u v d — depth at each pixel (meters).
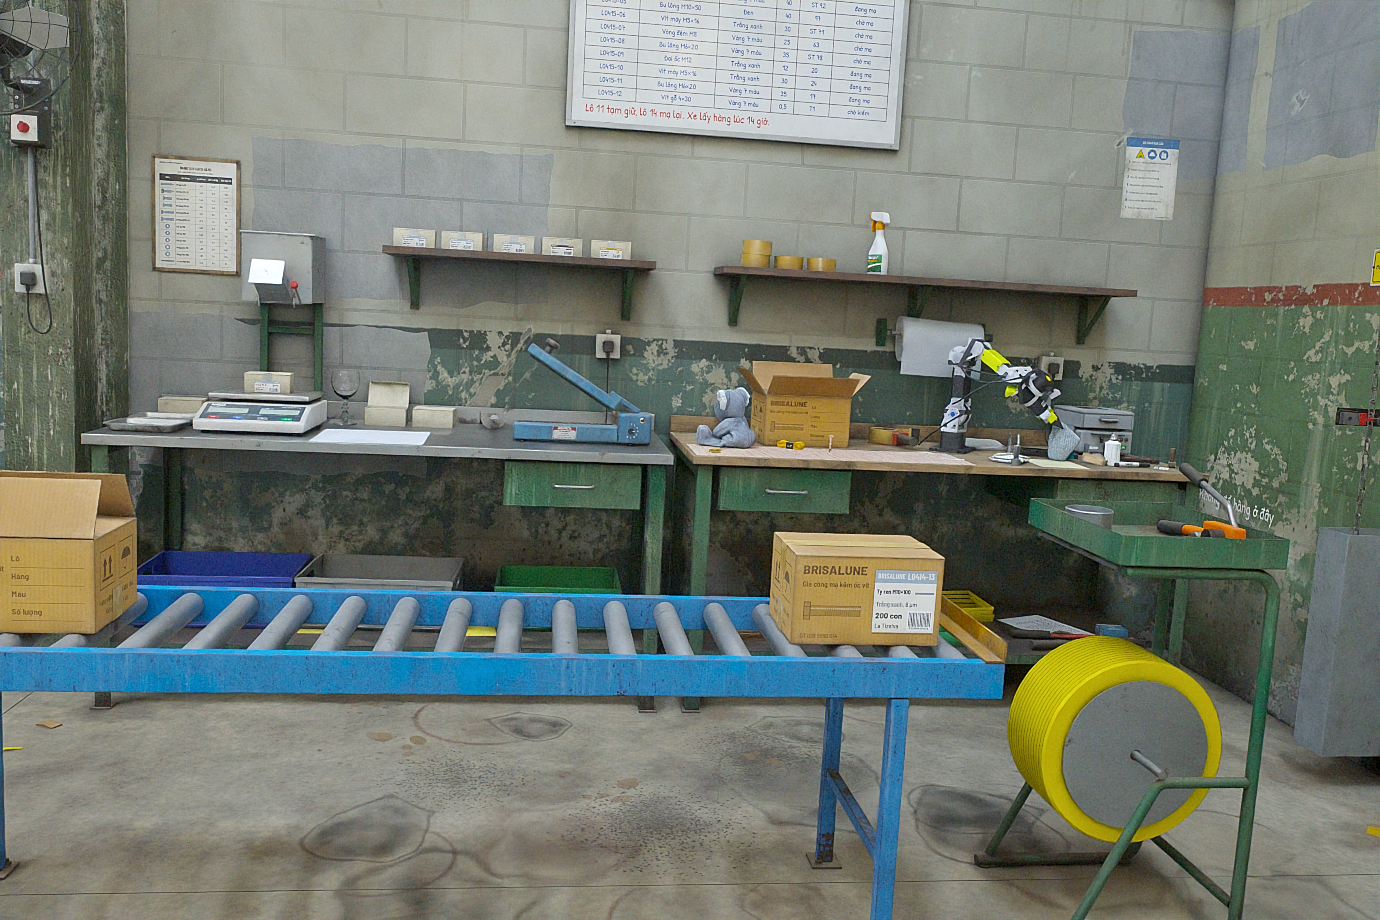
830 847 2.565
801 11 3.913
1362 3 3.464
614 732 3.306
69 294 3.323
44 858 2.412
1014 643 3.760
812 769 3.112
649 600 2.435
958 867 2.590
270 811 2.686
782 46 3.920
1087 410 3.978
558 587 3.881
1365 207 3.419
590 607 2.420
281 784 2.837
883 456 3.612
